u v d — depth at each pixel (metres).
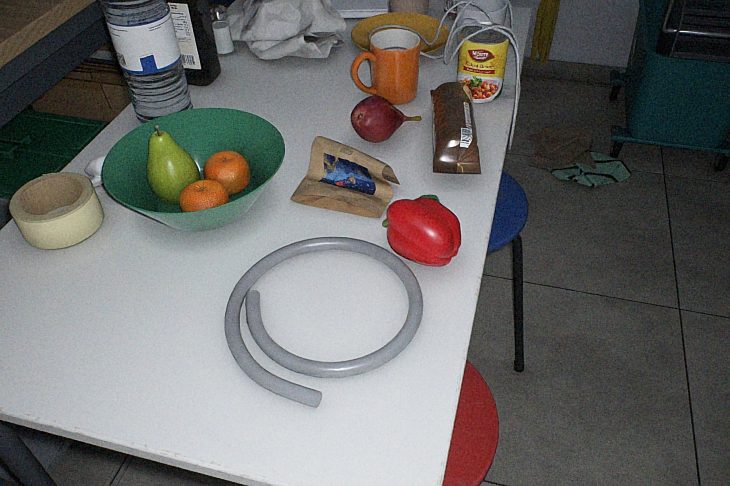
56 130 1.431
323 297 0.721
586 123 2.297
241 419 0.609
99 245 0.794
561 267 1.771
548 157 2.135
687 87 1.867
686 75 1.843
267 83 1.081
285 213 0.831
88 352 0.672
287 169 0.901
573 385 1.490
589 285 1.720
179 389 0.636
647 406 1.444
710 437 1.385
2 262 0.775
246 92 1.061
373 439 0.591
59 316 0.710
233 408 0.618
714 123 1.925
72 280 0.750
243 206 0.773
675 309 1.651
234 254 0.776
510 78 1.075
